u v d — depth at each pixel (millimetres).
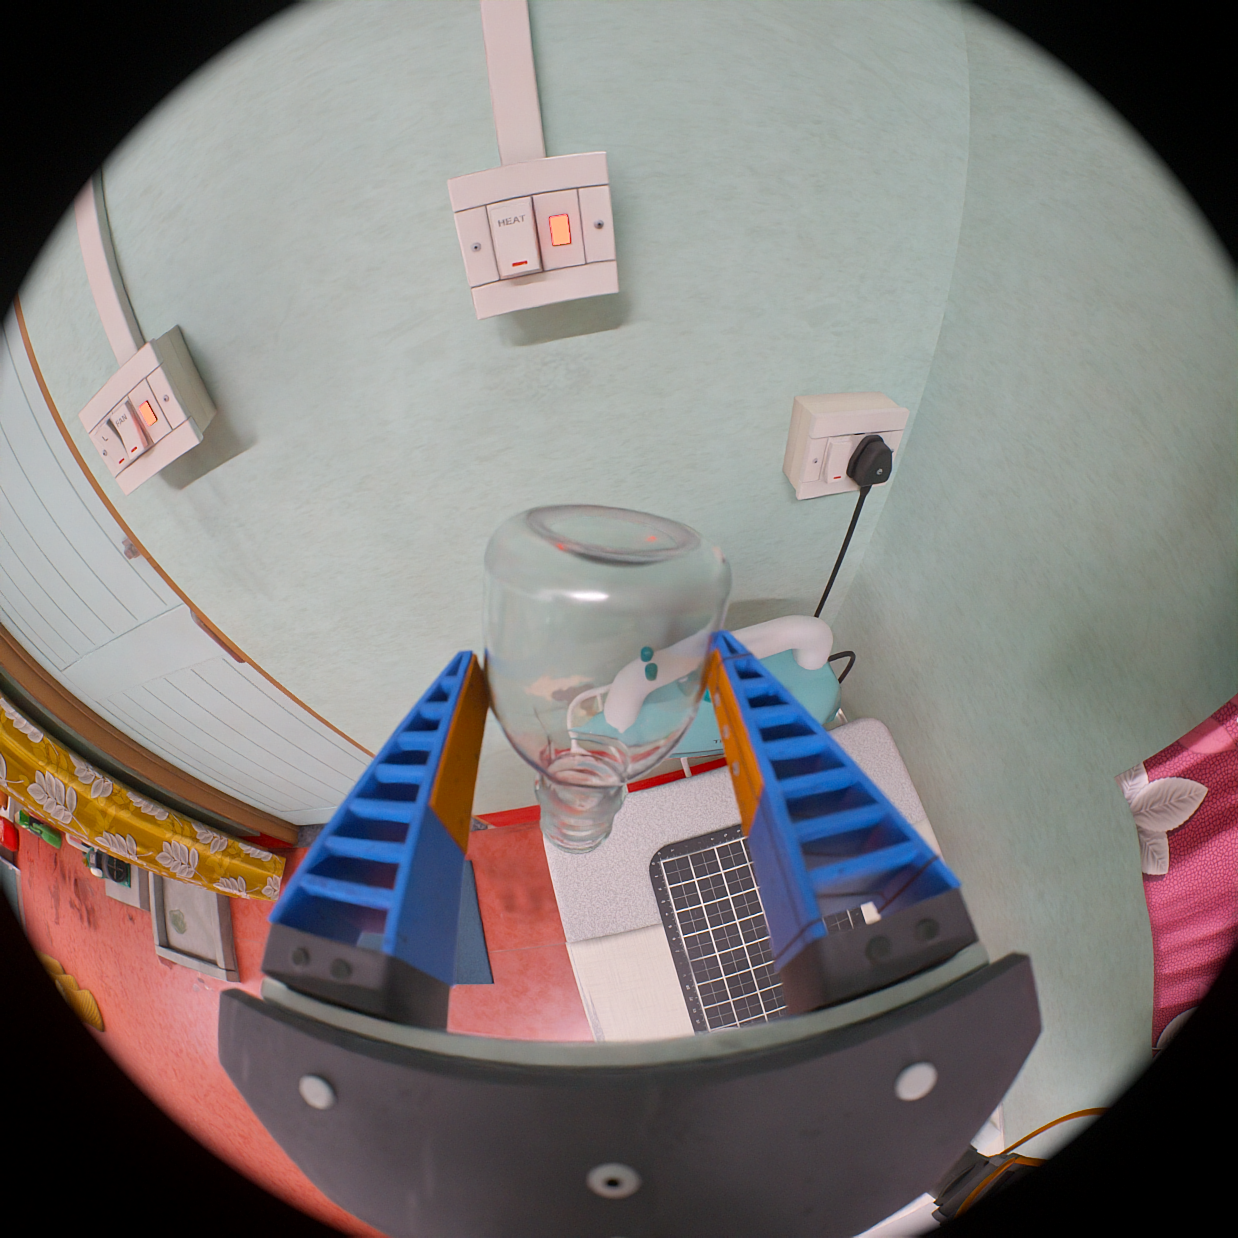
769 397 353
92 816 375
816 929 58
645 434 358
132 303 114
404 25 61
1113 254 101
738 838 394
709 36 107
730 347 309
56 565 249
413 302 225
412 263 204
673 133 171
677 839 401
